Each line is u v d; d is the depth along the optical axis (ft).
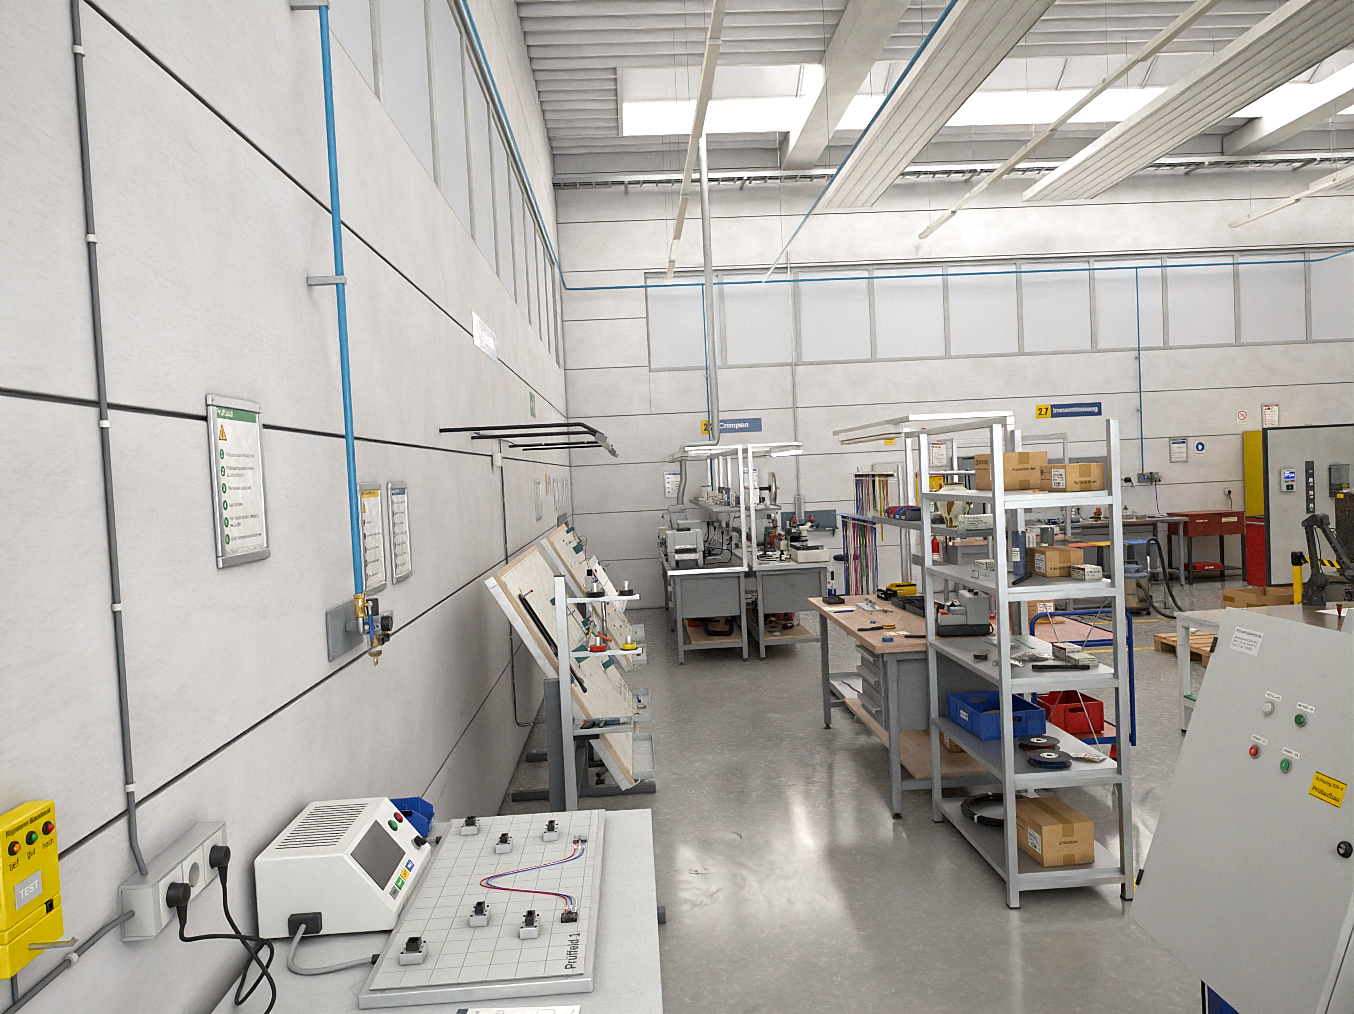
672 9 27.912
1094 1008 9.954
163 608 5.286
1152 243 41.779
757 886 13.252
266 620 6.739
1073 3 28.659
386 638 8.851
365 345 9.674
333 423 8.496
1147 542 33.661
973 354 41.618
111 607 4.763
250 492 6.519
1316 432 34.321
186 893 4.884
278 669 6.916
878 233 41.115
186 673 5.515
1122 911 12.020
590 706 12.687
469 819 7.777
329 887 6.196
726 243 40.778
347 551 8.718
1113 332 41.985
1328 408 42.458
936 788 15.233
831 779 17.607
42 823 3.956
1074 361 41.766
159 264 5.440
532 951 5.729
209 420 5.949
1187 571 40.585
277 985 5.656
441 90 15.639
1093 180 37.116
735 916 12.395
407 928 6.105
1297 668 6.696
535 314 30.352
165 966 5.112
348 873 6.200
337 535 8.448
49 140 4.441
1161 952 10.996
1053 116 38.667
